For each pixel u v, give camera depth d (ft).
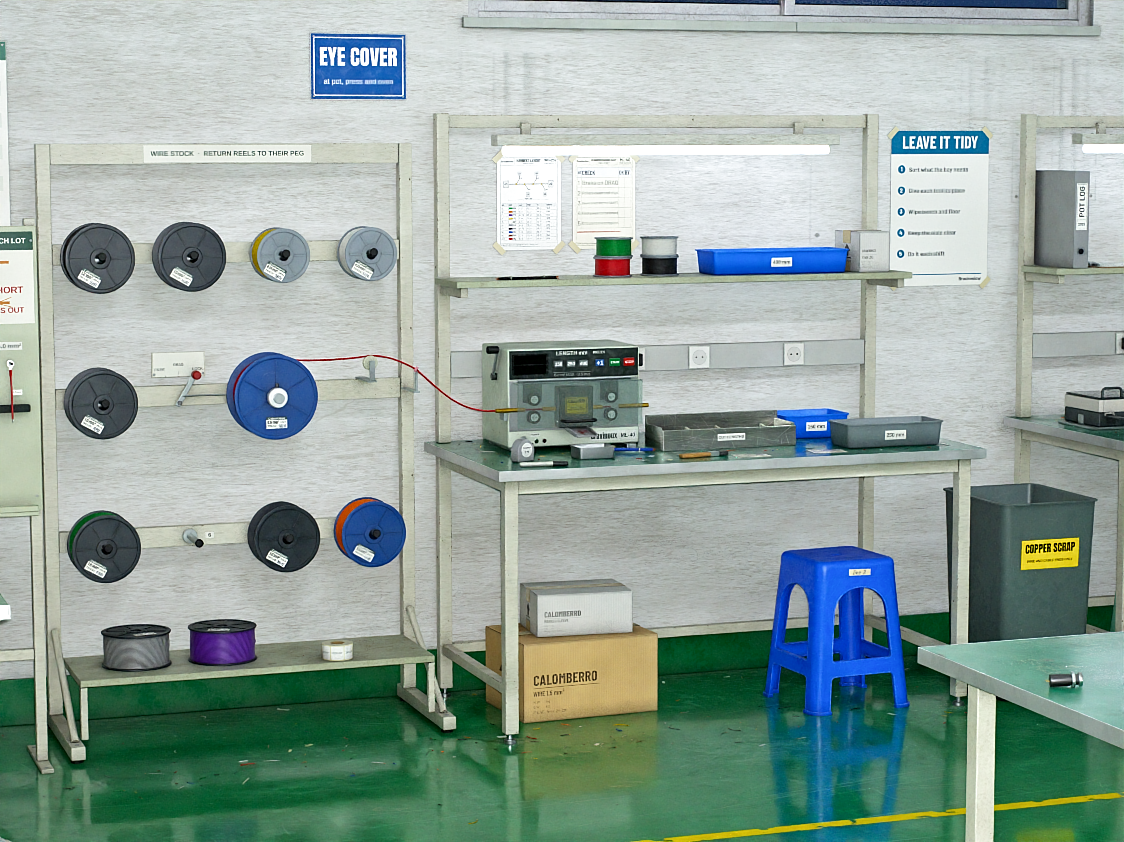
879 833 20.829
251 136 24.892
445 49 25.460
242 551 25.296
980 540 25.827
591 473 23.716
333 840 20.645
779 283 26.959
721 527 27.028
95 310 24.557
